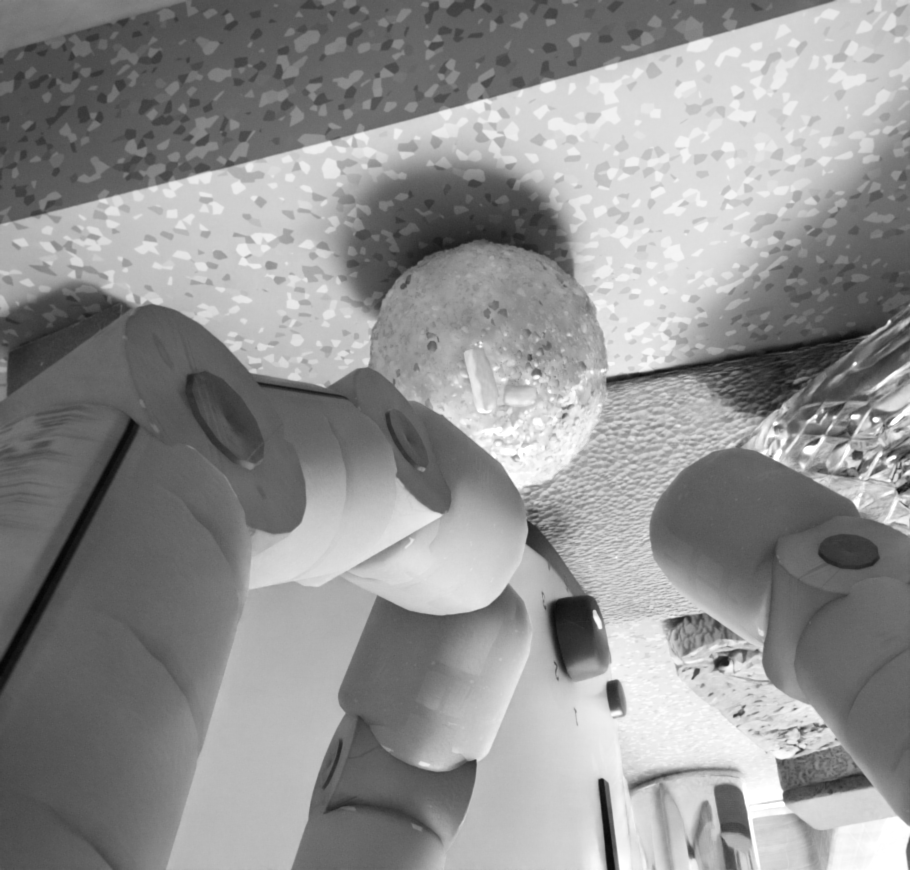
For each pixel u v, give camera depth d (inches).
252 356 9.50
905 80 7.58
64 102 8.14
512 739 10.75
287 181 7.78
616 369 10.23
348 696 6.43
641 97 7.44
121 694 2.58
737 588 6.21
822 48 7.26
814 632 5.67
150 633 2.78
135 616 2.76
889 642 5.32
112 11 8.33
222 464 3.54
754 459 6.53
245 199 7.89
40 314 8.78
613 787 13.58
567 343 8.00
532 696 11.18
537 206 8.24
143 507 3.05
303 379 9.87
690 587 6.61
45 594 2.62
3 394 9.66
